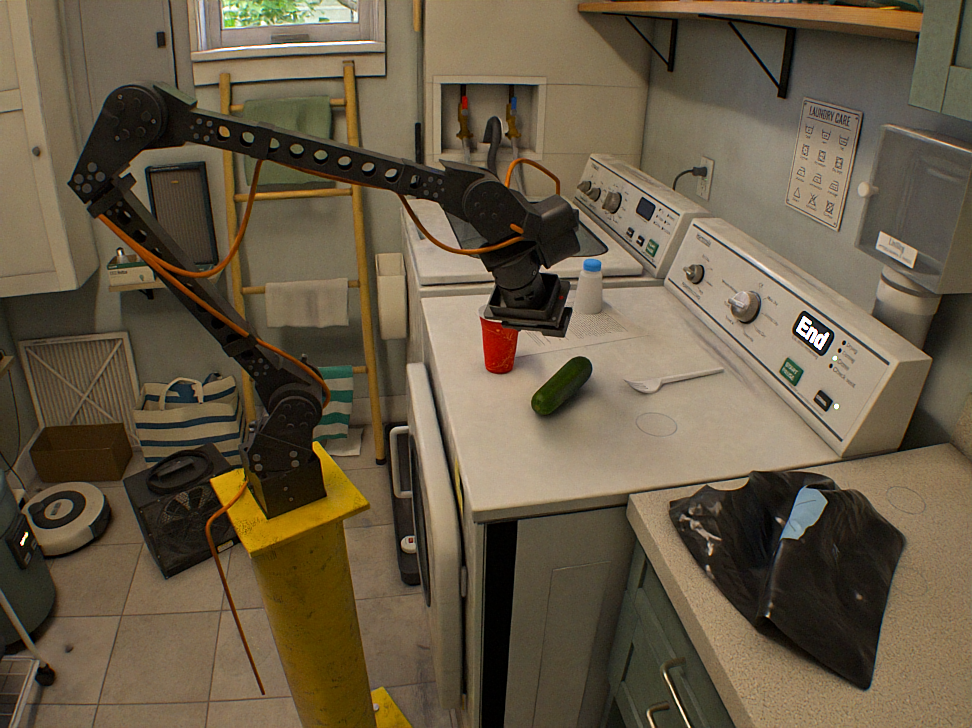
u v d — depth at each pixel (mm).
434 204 1962
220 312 722
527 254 773
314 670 983
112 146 582
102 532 1942
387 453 2307
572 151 2113
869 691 579
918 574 719
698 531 756
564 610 965
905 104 1011
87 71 1728
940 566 728
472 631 961
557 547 893
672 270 1483
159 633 1624
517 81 1961
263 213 2094
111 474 2151
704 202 1781
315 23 1905
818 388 1001
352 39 1949
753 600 693
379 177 695
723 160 1657
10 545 1400
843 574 696
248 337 737
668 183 1989
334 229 2173
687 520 770
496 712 1081
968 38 548
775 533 772
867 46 1077
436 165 2049
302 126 1919
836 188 1227
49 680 1408
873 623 654
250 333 737
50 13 1565
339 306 2133
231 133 631
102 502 1955
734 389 1107
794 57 1302
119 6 1658
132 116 574
